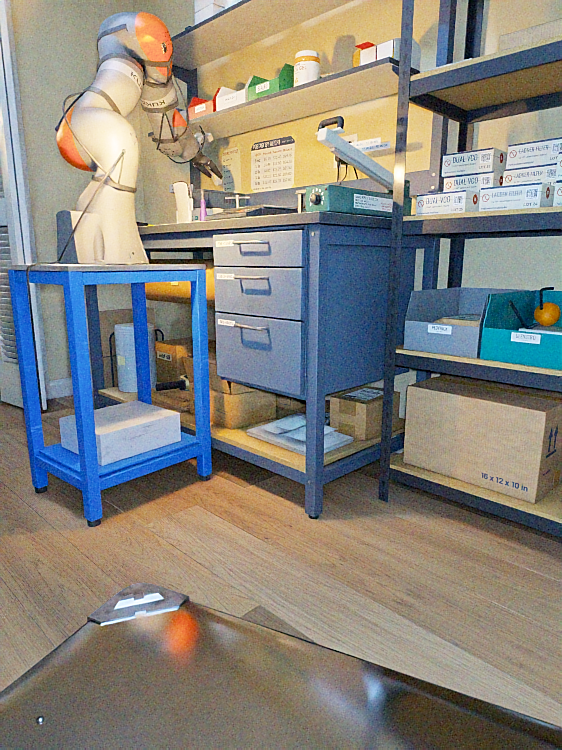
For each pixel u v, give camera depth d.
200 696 0.496
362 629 1.088
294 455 1.629
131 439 1.625
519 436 1.365
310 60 1.765
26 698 0.493
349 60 1.971
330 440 1.719
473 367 1.387
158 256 3.101
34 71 2.587
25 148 2.614
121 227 1.529
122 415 1.729
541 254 1.602
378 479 1.834
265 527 1.503
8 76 2.273
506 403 1.388
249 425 1.925
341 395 1.844
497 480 1.429
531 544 1.414
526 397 1.449
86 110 1.476
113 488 1.759
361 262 1.568
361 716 0.474
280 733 0.457
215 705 0.486
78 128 1.457
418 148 1.831
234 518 1.555
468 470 1.487
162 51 1.651
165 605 0.623
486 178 1.465
